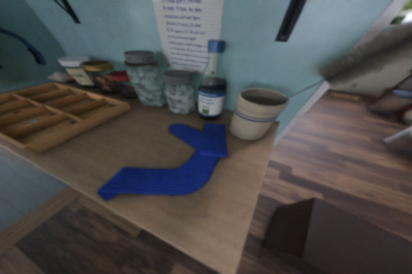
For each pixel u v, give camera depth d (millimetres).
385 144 1513
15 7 436
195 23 304
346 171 1210
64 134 309
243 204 225
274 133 372
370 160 1322
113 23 384
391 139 1468
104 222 840
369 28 214
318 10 222
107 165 272
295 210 710
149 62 345
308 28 242
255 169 279
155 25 343
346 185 1104
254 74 341
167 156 296
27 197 933
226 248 181
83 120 332
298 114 374
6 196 932
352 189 1079
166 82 344
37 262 696
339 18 220
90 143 316
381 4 195
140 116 408
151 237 793
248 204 226
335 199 1012
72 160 278
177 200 226
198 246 182
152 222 200
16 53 476
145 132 353
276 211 910
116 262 708
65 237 777
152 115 414
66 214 865
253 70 334
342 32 230
